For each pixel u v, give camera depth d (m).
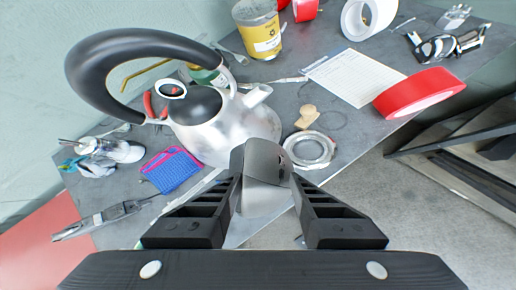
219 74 0.371
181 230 0.067
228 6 0.460
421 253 0.057
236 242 0.315
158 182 0.376
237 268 0.050
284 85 0.407
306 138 0.333
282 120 0.377
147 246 0.067
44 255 0.488
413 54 0.365
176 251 0.056
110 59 0.124
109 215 0.345
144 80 0.488
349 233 0.067
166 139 0.425
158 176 0.382
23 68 0.330
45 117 0.418
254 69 0.442
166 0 0.374
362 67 0.379
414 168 1.063
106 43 0.115
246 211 0.134
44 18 0.296
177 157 0.389
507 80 0.710
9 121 0.383
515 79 0.691
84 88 0.141
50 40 0.321
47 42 0.321
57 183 0.602
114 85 0.452
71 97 0.416
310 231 0.077
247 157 0.126
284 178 0.139
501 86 0.741
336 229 0.068
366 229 0.069
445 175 1.004
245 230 0.318
